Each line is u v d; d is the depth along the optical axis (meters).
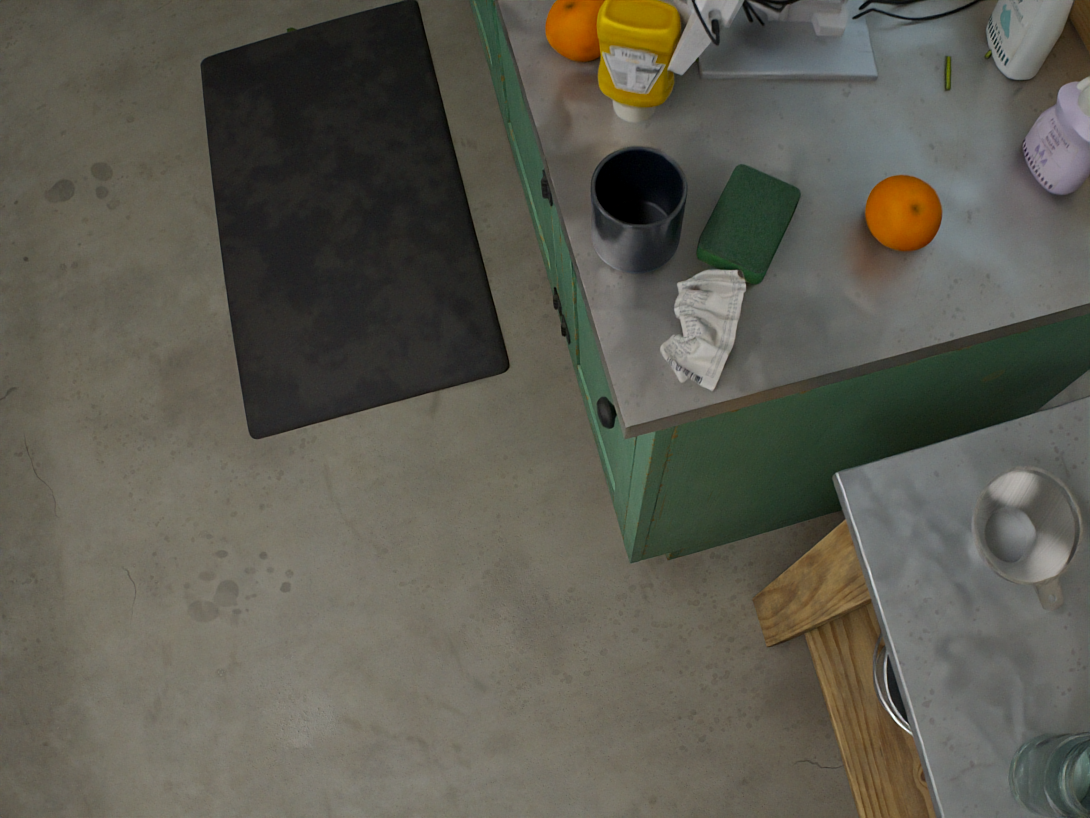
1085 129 0.860
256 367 1.852
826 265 0.933
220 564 1.758
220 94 2.027
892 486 0.967
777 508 1.549
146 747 1.662
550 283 1.783
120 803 1.631
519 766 1.667
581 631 1.734
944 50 1.008
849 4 1.009
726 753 1.676
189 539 1.770
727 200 0.915
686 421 0.924
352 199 1.952
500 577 1.759
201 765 1.656
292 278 1.904
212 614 1.733
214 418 1.835
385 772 1.661
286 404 1.832
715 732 1.686
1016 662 0.918
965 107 0.987
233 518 1.783
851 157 0.967
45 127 2.024
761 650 1.726
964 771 0.890
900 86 0.993
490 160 1.989
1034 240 0.945
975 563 0.946
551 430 1.833
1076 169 0.906
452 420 1.837
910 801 1.500
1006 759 0.892
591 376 1.516
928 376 1.021
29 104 2.044
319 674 1.707
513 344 1.879
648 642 1.729
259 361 1.856
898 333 0.915
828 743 1.680
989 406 1.271
